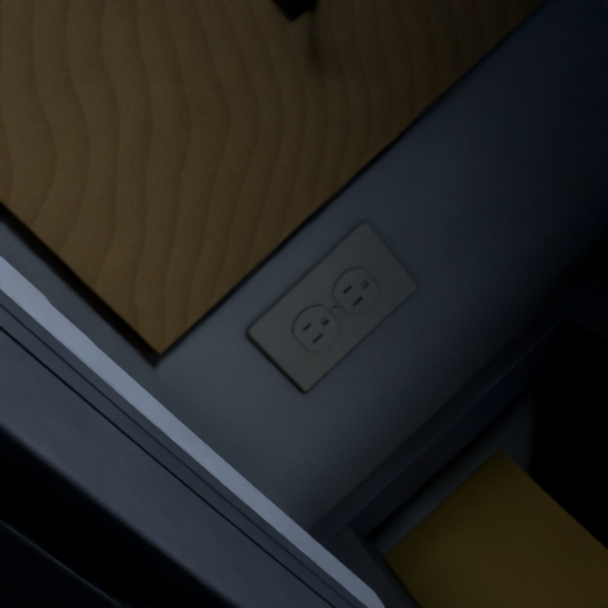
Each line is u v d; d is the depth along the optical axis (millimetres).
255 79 646
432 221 739
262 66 645
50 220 632
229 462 748
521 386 753
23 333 235
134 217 650
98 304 675
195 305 684
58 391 223
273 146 665
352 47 661
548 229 776
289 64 651
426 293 758
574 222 782
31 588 195
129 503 208
